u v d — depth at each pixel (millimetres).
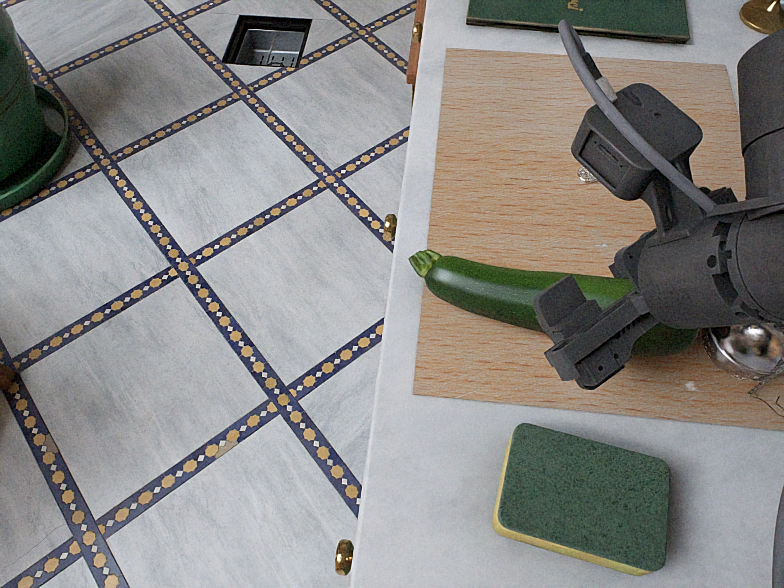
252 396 1322
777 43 242
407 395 420
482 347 437
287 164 1675
